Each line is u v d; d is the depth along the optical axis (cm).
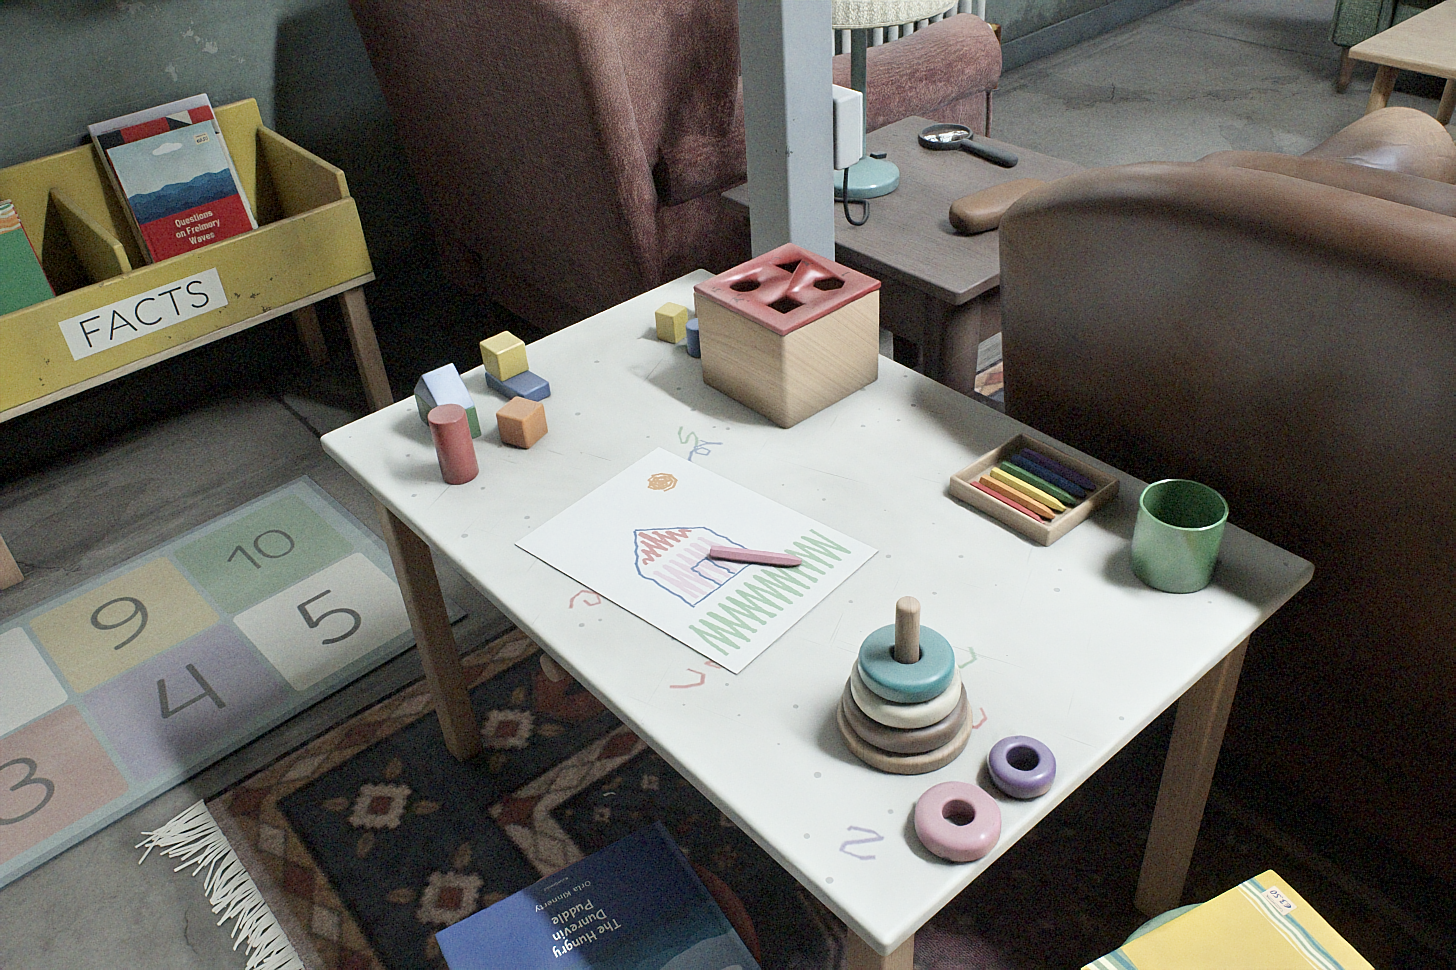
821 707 103.1
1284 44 389.2
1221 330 110.6
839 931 146.2
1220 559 114.8
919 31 222.3
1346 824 153.7
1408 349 97.4
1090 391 129.2
